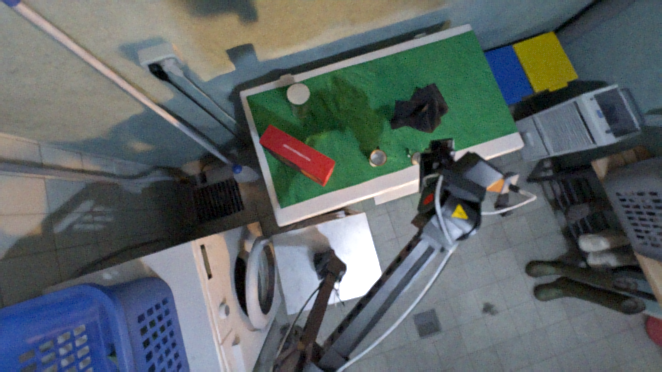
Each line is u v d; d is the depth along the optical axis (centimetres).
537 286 152.7
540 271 149.5
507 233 158.0
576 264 155.4
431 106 77.7
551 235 157.8
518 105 169.9
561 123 133.1
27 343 56.4
